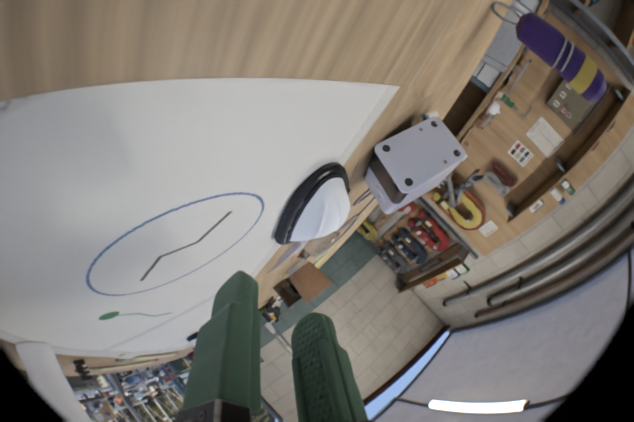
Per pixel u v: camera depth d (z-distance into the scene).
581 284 1.129
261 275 0.477
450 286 2.623
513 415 0.582
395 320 2.873
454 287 2.572
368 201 0.708
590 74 0.178
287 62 0.101
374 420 1.777
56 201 0.074
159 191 0.121
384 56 0.151
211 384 0.052
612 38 0.493
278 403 1.907
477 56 0.437
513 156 1.653
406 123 0.371
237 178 0.165
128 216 0.115
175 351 0.695
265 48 0.089
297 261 0.654
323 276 0.660
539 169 1.477
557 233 1.412
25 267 0.071
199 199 0.151
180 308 0.295
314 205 0.249
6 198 0.051
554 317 1.197
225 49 0.078
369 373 2.309
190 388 0.056
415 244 2.813
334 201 0.245
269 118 0.143
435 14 0.155
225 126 0.124
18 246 0.063
